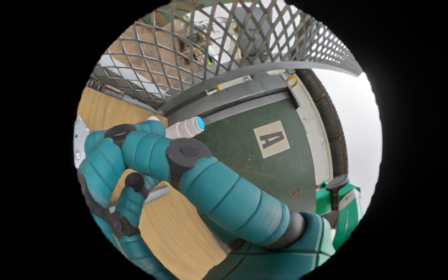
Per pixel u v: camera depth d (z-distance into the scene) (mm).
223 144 201
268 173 180
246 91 184
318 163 1130
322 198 153
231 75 164
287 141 177
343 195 82
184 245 99
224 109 205
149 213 86
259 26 55
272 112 186
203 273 59
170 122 213
